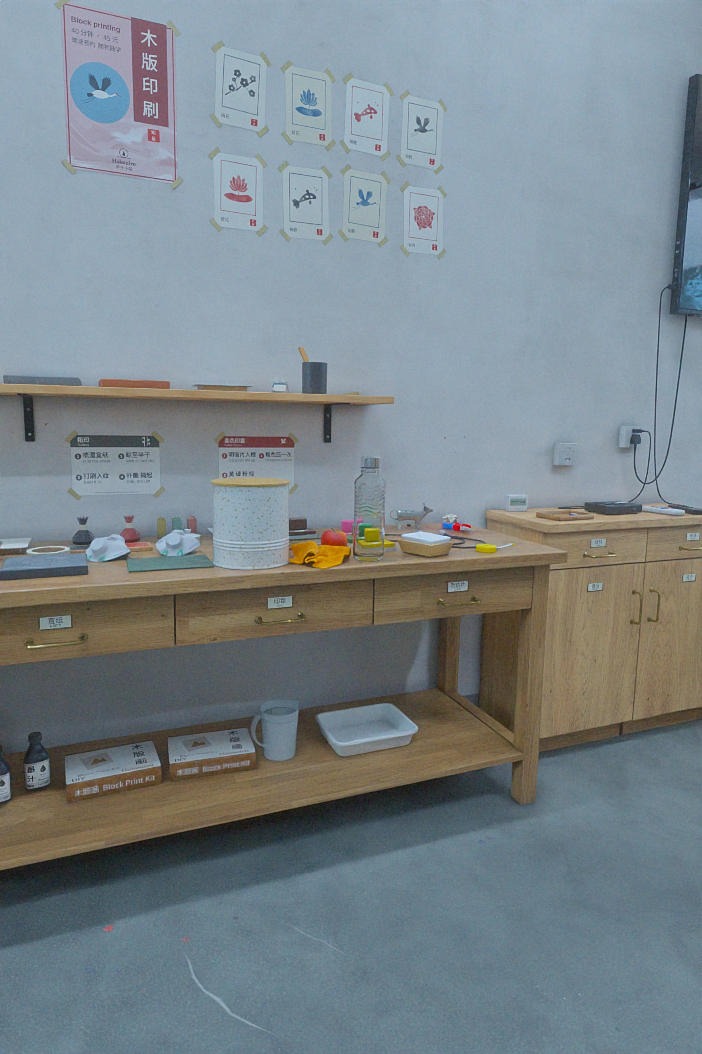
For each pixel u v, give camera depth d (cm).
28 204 178.6
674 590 241.4
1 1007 129.5
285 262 206.7
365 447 225.7
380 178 214.3
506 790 209.6
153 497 201.7
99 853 176.0
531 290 241.6
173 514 204.7
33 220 179.6
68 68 177.6
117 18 180.2
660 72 249.3
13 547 170.6
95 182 183.9
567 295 247.8
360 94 208.0
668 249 262.6
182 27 186.5
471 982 137.0
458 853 178.3
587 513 228.8
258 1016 128.4
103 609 147.3
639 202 254.1
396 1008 130.6
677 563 240.0
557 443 253.1
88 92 180.1
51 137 178.4
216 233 197.8
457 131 222.0
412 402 230.0
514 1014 129.7
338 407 220.0
